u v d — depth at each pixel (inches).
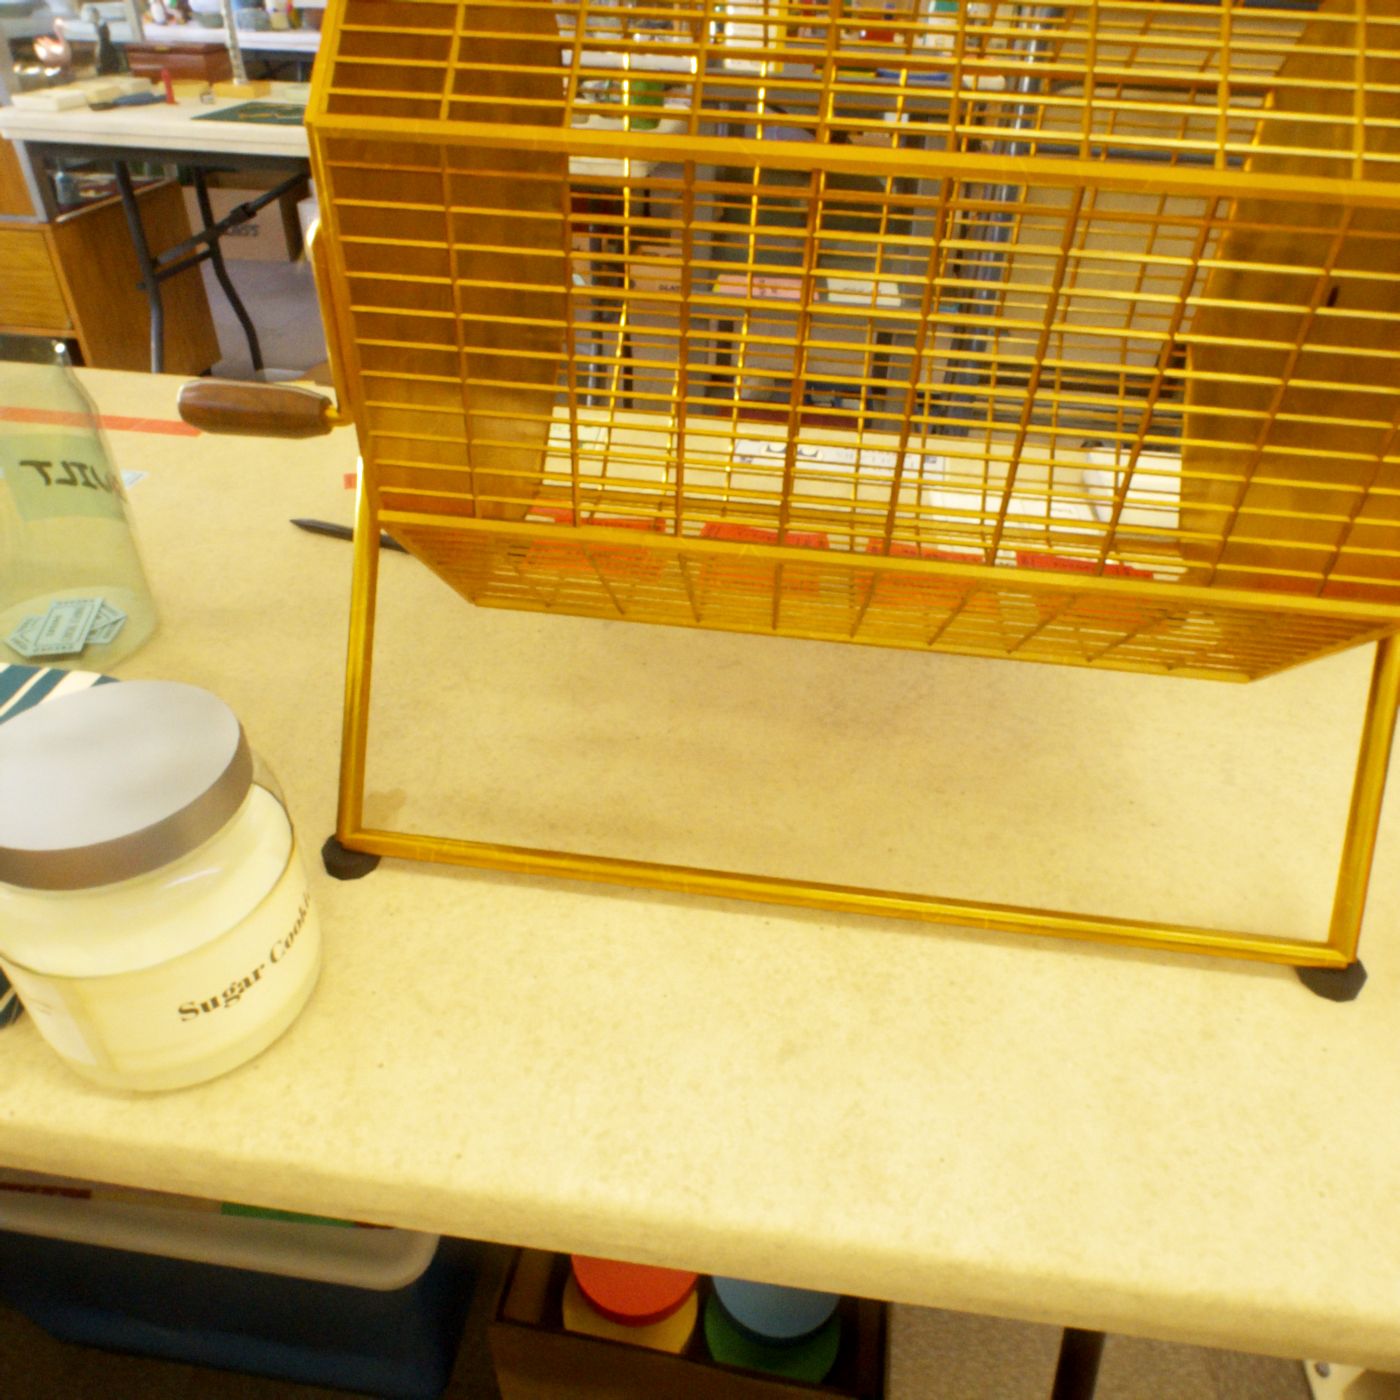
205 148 71.66
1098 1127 12.68
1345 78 14.06
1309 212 14.73
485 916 15.02
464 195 13.65
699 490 11.33
